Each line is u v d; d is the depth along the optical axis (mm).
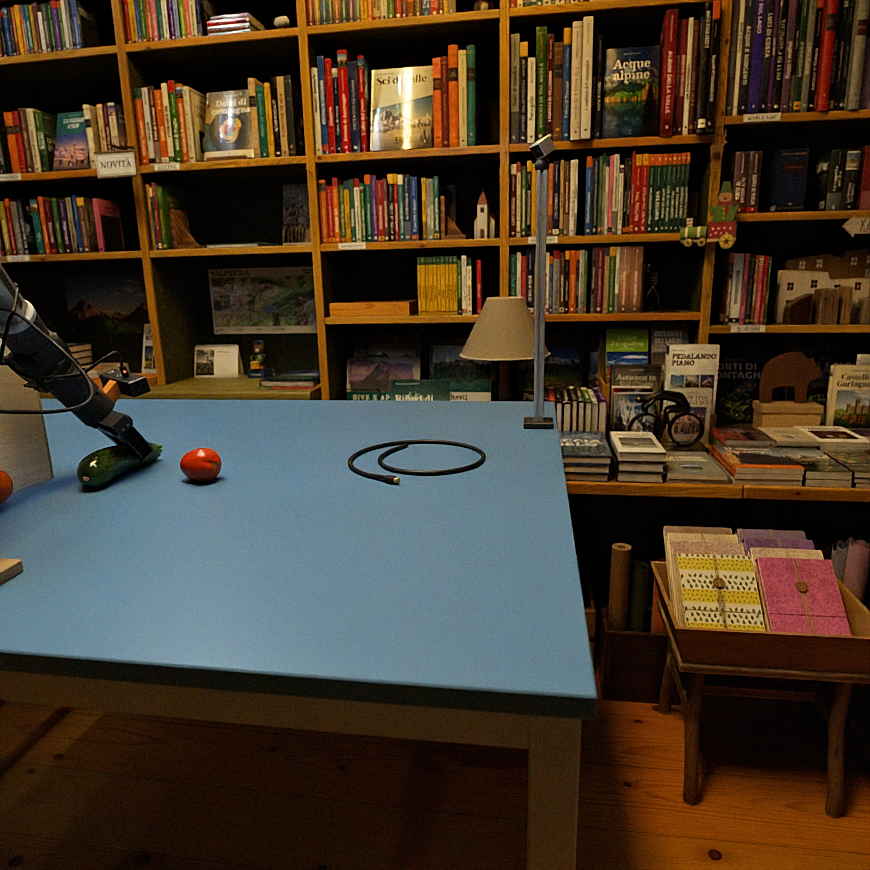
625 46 2230
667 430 2101
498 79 2319
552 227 2194
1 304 829
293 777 1563
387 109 2187
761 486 1659
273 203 2556
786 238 2298
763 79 1962
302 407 1564
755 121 1971
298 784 1541
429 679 496
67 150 2387
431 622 578
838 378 2023
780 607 1433
